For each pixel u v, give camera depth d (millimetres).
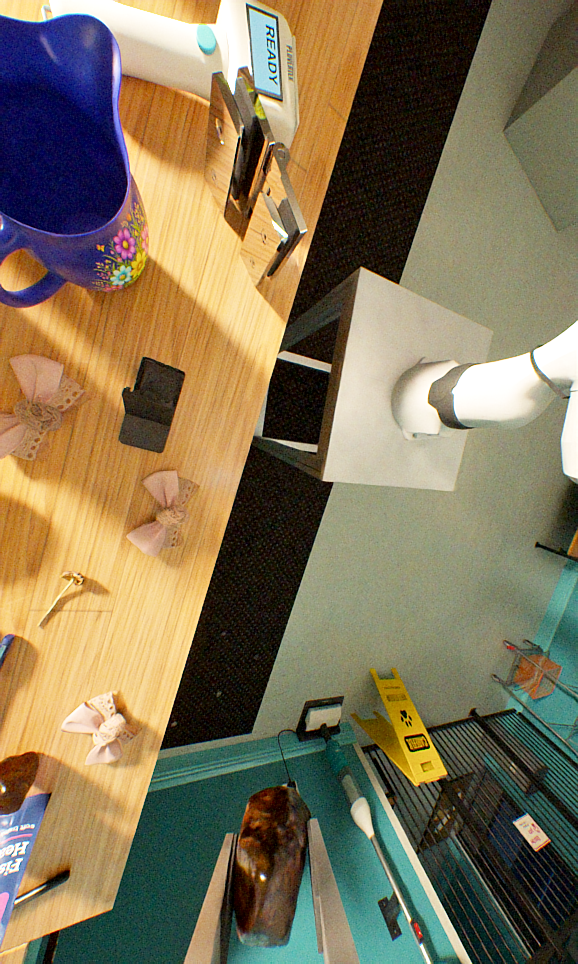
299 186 316
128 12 213
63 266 195
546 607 2913
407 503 1793
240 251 300
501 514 2239
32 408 245
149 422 286
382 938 1130
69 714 334
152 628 352
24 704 312
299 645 1677
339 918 94
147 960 934
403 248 1409
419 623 2104
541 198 1695
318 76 301
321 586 1651
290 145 292
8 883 275
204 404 323
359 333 527
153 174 264
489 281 1684
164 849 1178
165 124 260
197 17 253
